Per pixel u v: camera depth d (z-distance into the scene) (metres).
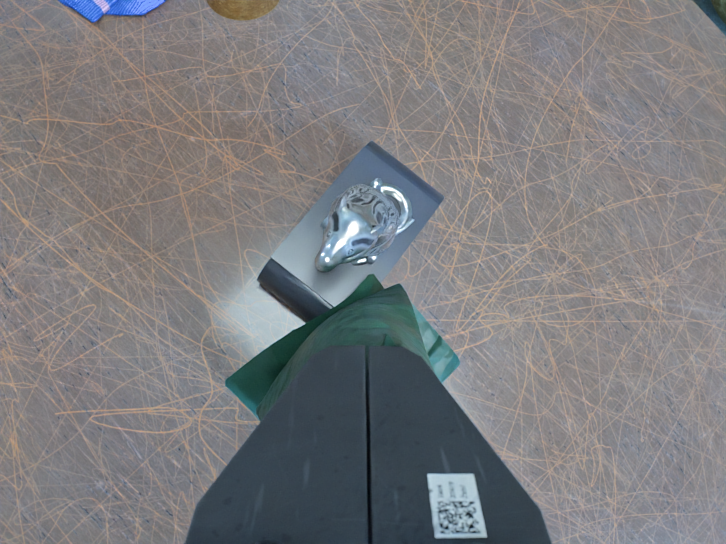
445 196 0.351
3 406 0.275
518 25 0.392
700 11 0.442
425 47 0.372
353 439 0.110
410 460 0.105
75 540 0.268
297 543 0.086
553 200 0.366
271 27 0.353
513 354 0.338
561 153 0.375
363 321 0.183
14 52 0.316
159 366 0.298
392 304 0.228
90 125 0.317
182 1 0.345
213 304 0.310
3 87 0.310
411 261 0.338
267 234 0.325
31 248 0.296
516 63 0.384
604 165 0.380
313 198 0.334
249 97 0.340
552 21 0.400
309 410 0.119
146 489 0.282
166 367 0.298
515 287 0.347
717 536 0.340
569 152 0.376
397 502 0.095
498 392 0.331
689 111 0.410
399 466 0.104
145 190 0.316
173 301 0.306
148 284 0.306
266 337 0.312
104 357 0.293
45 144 0.309
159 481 0.285
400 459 0.105
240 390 0.298
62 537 0.267
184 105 0.331
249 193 0.327
